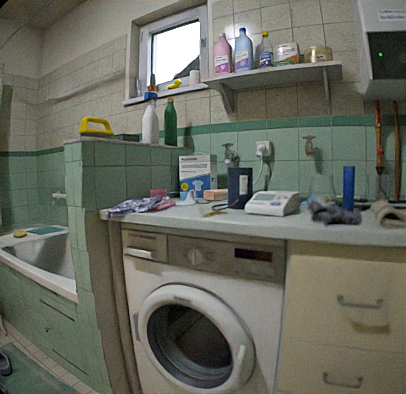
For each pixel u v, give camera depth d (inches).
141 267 36.44
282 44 42.55
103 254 36.60
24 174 86.11
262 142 48.39
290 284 24.64
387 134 39.21
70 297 38.71
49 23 80.67
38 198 91.49
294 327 24.77
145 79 65.57
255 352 29.62
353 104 41.36
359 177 42.35
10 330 56.39
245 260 28.74
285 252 26.65
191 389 32.66
